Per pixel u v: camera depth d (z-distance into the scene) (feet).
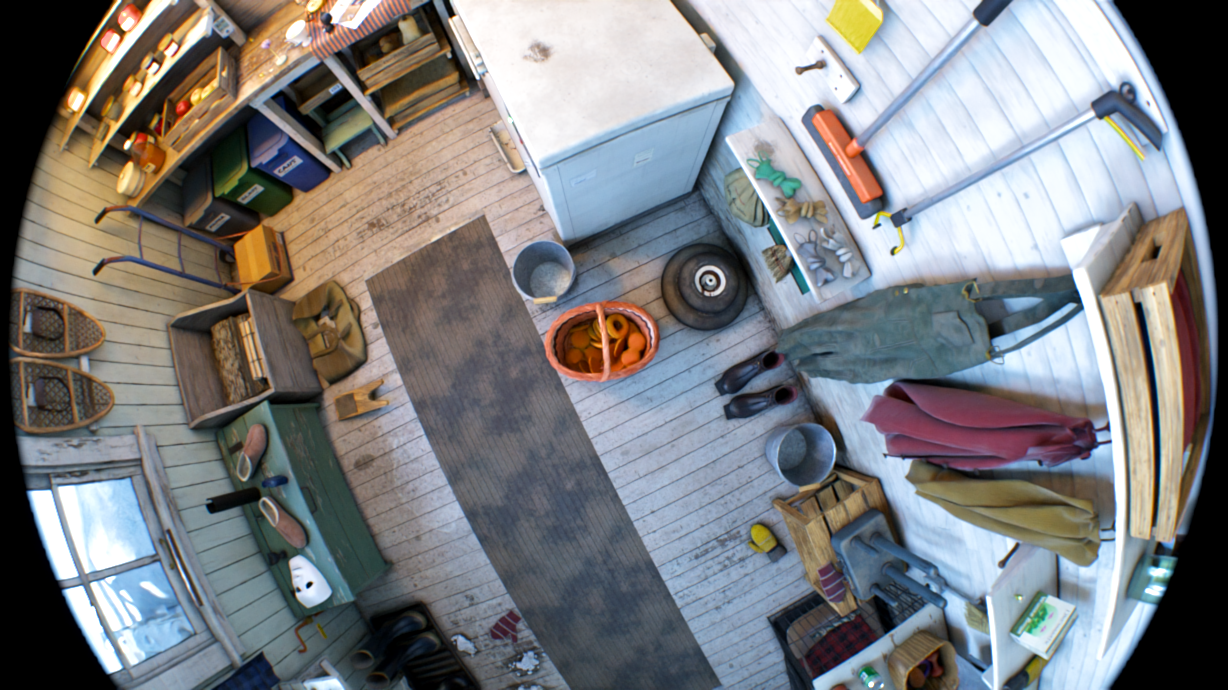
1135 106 0.742
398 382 6.706
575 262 6.871
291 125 5.361
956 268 2.713
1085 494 1.879
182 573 3.268
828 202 3.855
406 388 6.695
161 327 4.609
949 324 2.537
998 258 2.259
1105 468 1.664
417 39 5.280
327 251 6.894
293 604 4.907
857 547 4.866
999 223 2.125
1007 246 2.153
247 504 5.033
